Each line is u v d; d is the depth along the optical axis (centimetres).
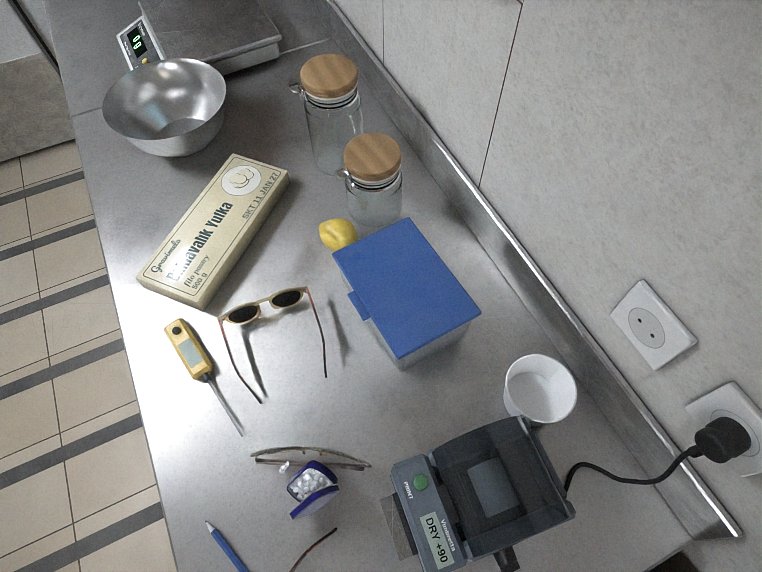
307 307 78.9
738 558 57.0
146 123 97.6
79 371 166.6
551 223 65.0
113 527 142.2
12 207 203.5
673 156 43.6
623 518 62.9
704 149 40.6
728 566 59.3
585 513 63.2
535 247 71.1
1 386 164.2
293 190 91.4
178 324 75.6
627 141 47.7
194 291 76.6
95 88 106.9
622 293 57.3
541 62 54.5
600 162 52.2
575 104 52.2
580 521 62.7
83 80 108.3
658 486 63.8
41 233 196.5
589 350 66.1
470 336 76.0
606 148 50.6
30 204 204.2
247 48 103.7
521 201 69.7
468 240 85.2
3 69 187.0
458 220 87.4
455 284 70.3
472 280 81.1
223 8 110.2
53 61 199.5
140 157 96.2
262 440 68.4
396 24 84.0
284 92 105.5
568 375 66.8
